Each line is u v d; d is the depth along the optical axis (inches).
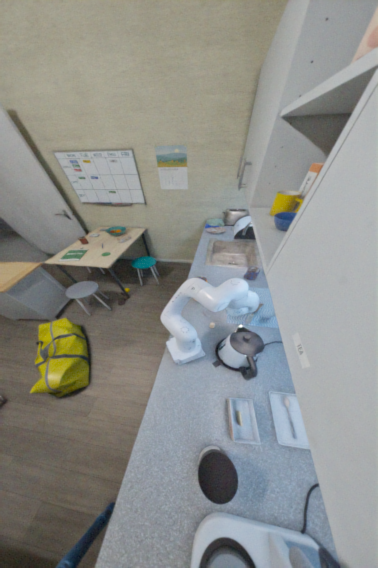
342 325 6.01
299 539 15.00
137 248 106.01
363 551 4.32
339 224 6.89
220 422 22.38
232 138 55.98
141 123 56.14
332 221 7.35
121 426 46.94
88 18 41.32
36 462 41.99
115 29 42.05
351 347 5.52
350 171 6.71
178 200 76.30
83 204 85.16
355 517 4.63
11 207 83.31
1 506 36.94
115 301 84.91
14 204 81.70
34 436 45.80
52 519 35.46
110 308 79.57
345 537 4.82
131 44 43.55
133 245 104.31
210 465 16.58
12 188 74.90
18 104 56.63
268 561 14.24
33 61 48.31
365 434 4.68
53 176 75.40
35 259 119.51
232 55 42.74
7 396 53.43
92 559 31.90
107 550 15.50
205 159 61.91
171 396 24.84
